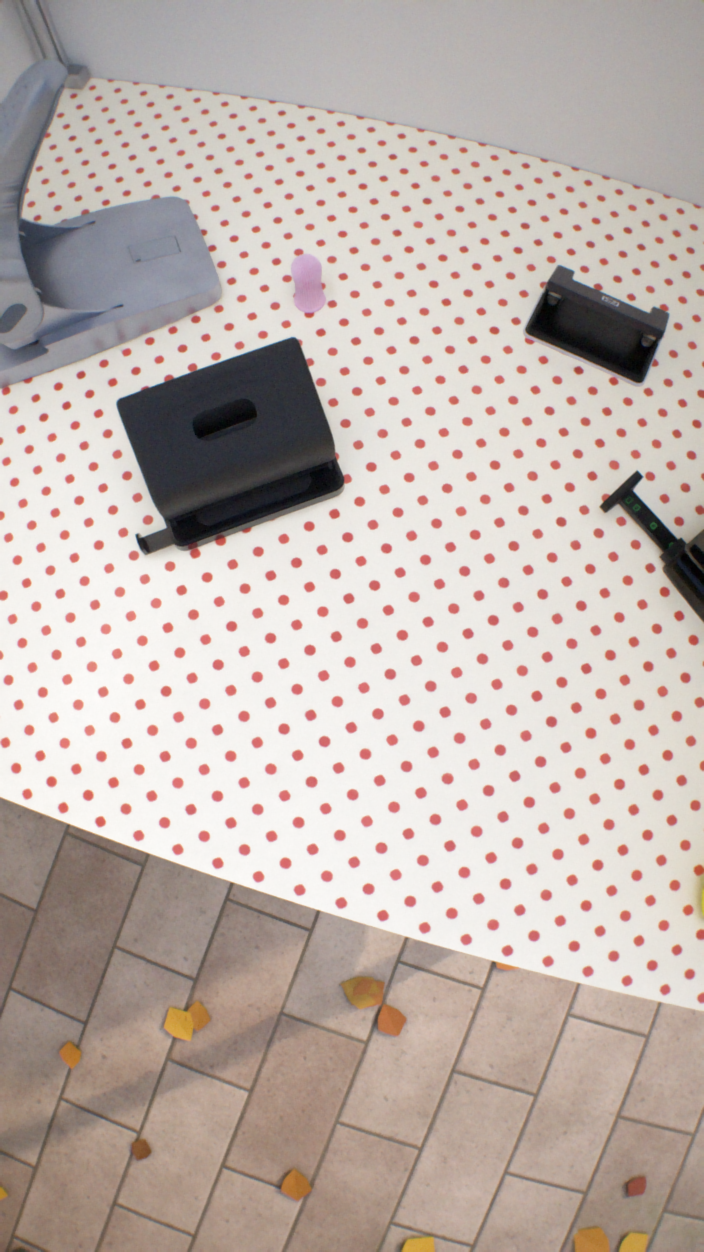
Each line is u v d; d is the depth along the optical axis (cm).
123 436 58.7
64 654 54.9
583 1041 123.5
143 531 56.9
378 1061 123.3
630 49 50.9
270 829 52.2
